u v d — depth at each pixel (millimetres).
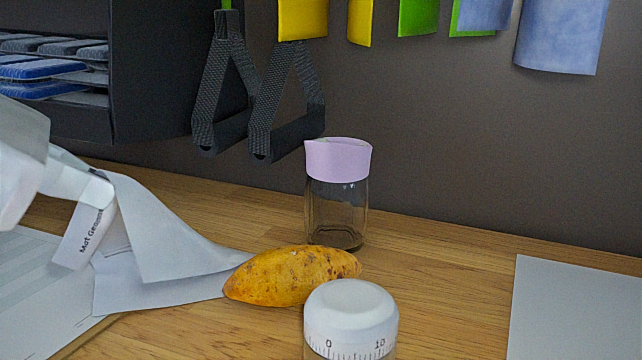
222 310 413
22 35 687
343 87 586
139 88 458
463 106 541
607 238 531
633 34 464
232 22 526
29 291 427
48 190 299
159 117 488
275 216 580
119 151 753
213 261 380
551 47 374
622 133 494
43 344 366
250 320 401
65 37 680
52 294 423
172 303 418
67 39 667
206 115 505
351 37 460
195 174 713
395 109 571
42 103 458
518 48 421
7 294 423
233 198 625
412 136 574
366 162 473
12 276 448
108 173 330
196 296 429
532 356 368
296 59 540
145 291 427
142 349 368
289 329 392
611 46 473
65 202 605
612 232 528
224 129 529
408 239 534
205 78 518
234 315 407
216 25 519
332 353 308
